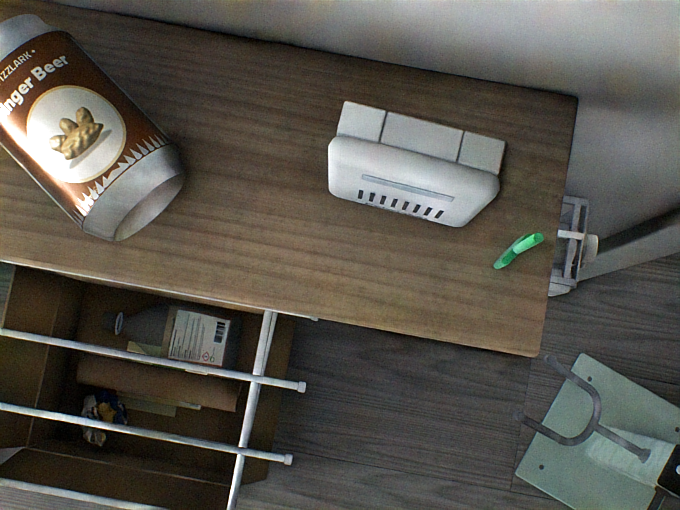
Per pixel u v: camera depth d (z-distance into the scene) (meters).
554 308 1.384
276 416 1.338
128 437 1.355
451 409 1.367
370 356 1.375
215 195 0.530
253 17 0.510
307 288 0.524
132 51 0.539
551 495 1.349
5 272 1.385
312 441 1.360
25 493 1.350
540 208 0.530
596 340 1.379
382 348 1.376
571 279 0.636
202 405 1.331
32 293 1.195
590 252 0.659
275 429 1.343
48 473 1.154
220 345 1.339
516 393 1.370
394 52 0.524
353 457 1.358
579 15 0.427
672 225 0.787
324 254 0.526
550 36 0.459
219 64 0.538
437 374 1.372
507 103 0.537
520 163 0.533
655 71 0.480
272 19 0.507
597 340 1.379
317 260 0.526
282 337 1.312
